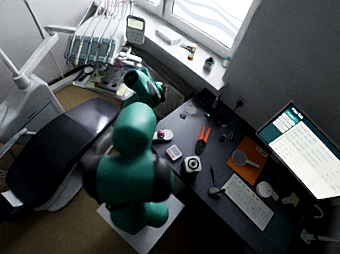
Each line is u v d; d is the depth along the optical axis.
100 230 1.361
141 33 1.027
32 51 1.557
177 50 1.332
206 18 1.254
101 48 0.972
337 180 0.636
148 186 0.336
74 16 1.651
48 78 1.940
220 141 1.167
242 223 0.898
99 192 0.334
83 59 0.965
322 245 0.887
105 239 1.328
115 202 0.356
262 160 1.130
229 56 1.241
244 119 1.297
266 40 0.838
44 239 1.221
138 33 1.032
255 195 0.986
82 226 1.348
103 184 0.328
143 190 0.334
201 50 1.385
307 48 0.704
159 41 1.365
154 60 1.619
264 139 0.908
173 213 0.936
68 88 2.112
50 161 1.189
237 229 0.877
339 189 0.643
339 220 0.917
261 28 0.819
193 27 1.372
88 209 1.435
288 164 0.842
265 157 1.146
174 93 1.509
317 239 0.806
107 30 1.049
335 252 0.805
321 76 0.722
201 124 1.217
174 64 1.539
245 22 1.035
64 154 1.223
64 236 1.270
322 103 0.786
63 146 1.254
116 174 0.334
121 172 0.336
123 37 1.073
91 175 0.330
